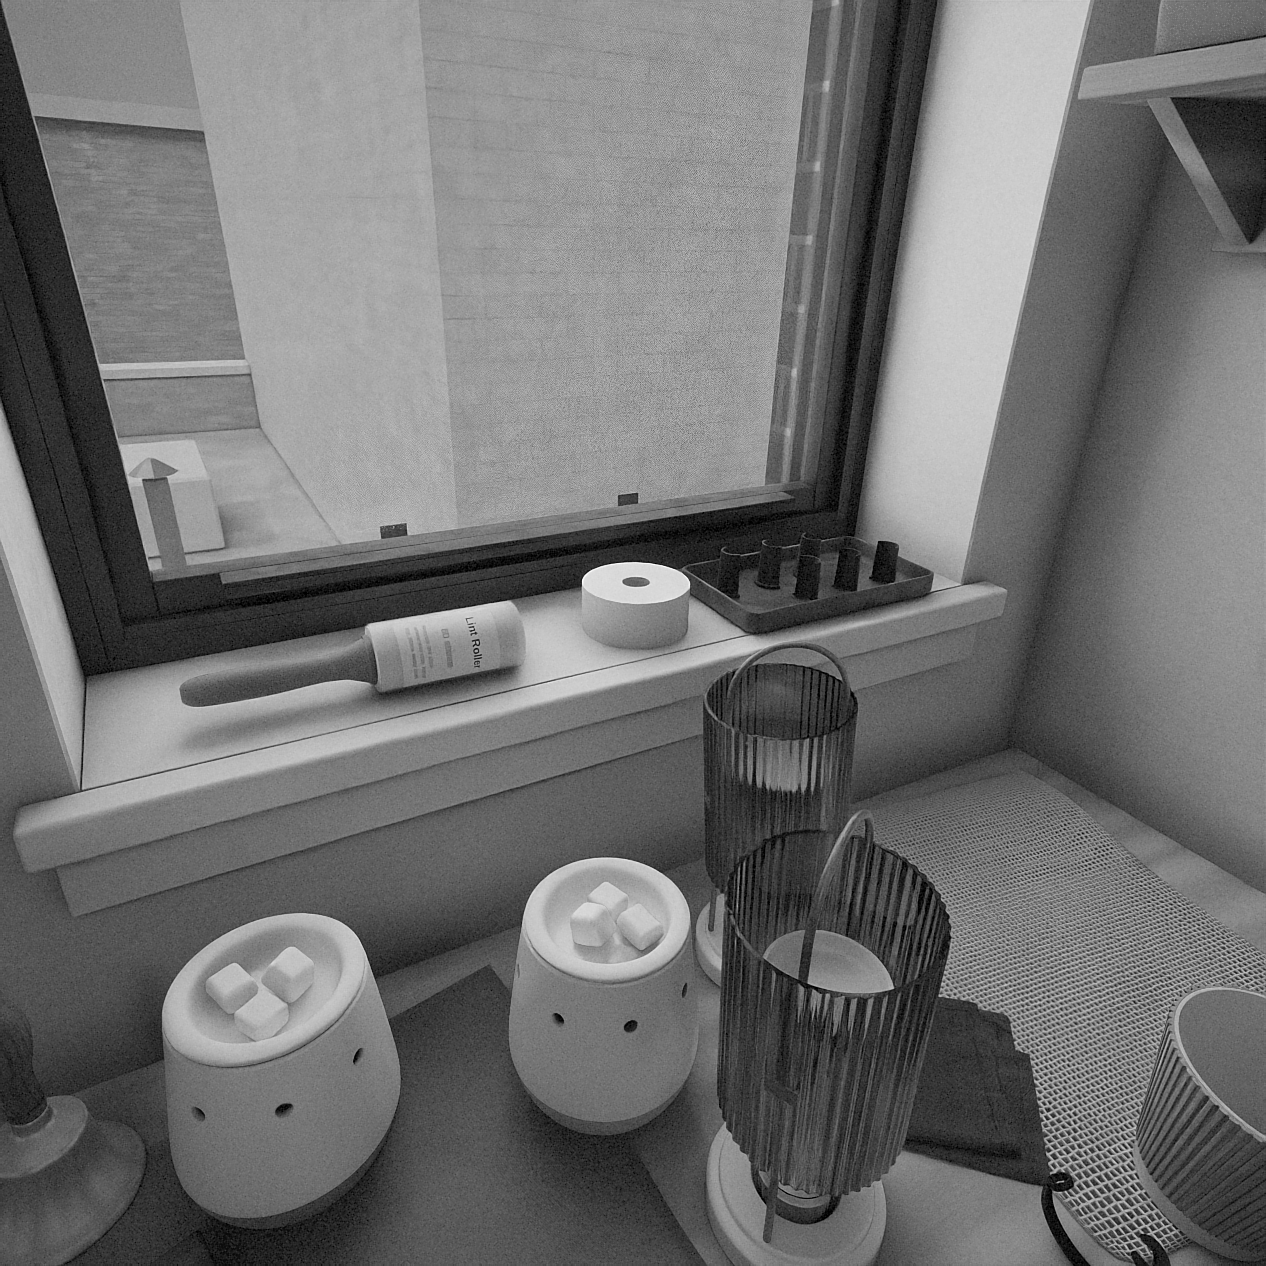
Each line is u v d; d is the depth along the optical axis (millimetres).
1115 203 722
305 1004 463
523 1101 548
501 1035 591
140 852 524
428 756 576
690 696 671
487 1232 480
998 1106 550
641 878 535
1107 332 782
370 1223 484
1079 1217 497
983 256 742
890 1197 503
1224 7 508
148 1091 553
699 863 752
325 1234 479
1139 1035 606
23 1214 462
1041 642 913
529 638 697
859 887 440
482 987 626
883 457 885
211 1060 415
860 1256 458
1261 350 691
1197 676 779
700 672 666
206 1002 462
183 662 647
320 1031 431
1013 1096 558
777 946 445
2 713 471
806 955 371
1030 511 832
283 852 571
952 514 820
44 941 532
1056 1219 486
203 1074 417
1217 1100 441
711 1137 531
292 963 461
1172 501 769
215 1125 426
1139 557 804
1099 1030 608
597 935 490
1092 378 797
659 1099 501
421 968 642
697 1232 483
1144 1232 493
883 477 890
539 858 702
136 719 574
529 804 674
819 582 813
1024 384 757
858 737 843
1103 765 877
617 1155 519
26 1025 444
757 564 834
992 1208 500
